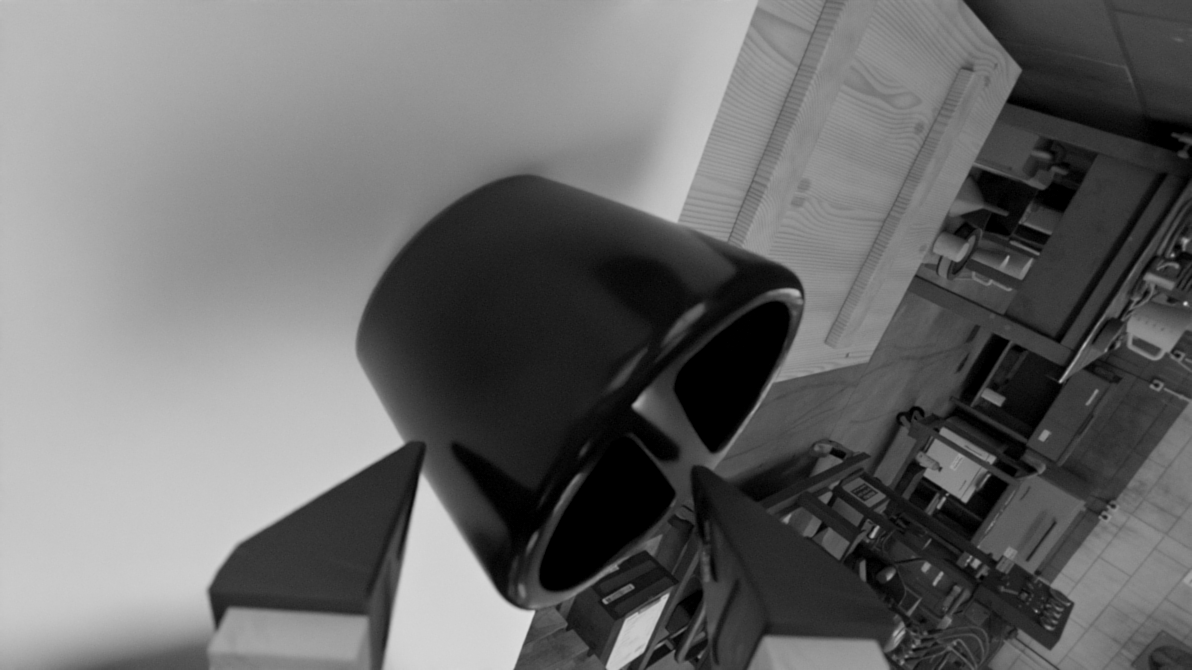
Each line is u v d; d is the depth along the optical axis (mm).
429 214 210
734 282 156
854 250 957
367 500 135
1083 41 965
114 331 164
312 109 170
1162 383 4837
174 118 150
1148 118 1313
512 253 182
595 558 179
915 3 730
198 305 175
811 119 662
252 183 169
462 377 167
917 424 4248
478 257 186
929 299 1567
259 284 183
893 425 4469
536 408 149
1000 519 5160
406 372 185
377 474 146
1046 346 1407
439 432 169
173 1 139
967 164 1105
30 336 151
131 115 144
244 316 185
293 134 170
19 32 125
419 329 185
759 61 596
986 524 4002
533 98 214
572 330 155
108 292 158
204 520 209
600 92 232
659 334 146
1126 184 1324
